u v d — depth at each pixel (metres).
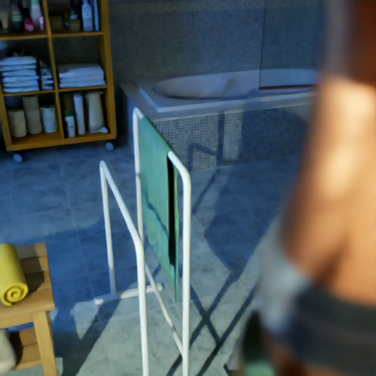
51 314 2.074
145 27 3.628
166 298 2.171
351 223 0.086
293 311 0.103
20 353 1.704
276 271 0.105
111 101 3.439
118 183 3.163
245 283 2.270
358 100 0.077
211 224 2.728
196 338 1.959
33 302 1.480
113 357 1.867
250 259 2.438
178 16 3.674
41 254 1.701
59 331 1.986
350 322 0.093
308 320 0.099
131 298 2.169
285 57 4.150
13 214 2.804
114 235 2.619
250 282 2.277
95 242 2.559
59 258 2.430
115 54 3.646
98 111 3.524
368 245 0.087
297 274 0.100
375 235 0.086
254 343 0.128
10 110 3.428
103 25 3.179
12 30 3.226
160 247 1.660
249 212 2.849
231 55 3.971
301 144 3.546
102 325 2.019
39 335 1.528
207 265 2.390
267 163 3.461
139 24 3.603
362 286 0.091
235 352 1.719
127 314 2.078
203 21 3.758
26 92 3.216
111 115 3.488
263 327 0.133
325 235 0.091
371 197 0.083
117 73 3.719
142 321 1.456
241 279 2.296
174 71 3.868
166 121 3.088
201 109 3.229
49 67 3.318
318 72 0.083
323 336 0.100
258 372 0.120
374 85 0.075
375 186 0.081
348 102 0.078
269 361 0.120
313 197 0.090
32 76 3.200
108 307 2.116
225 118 3.226
